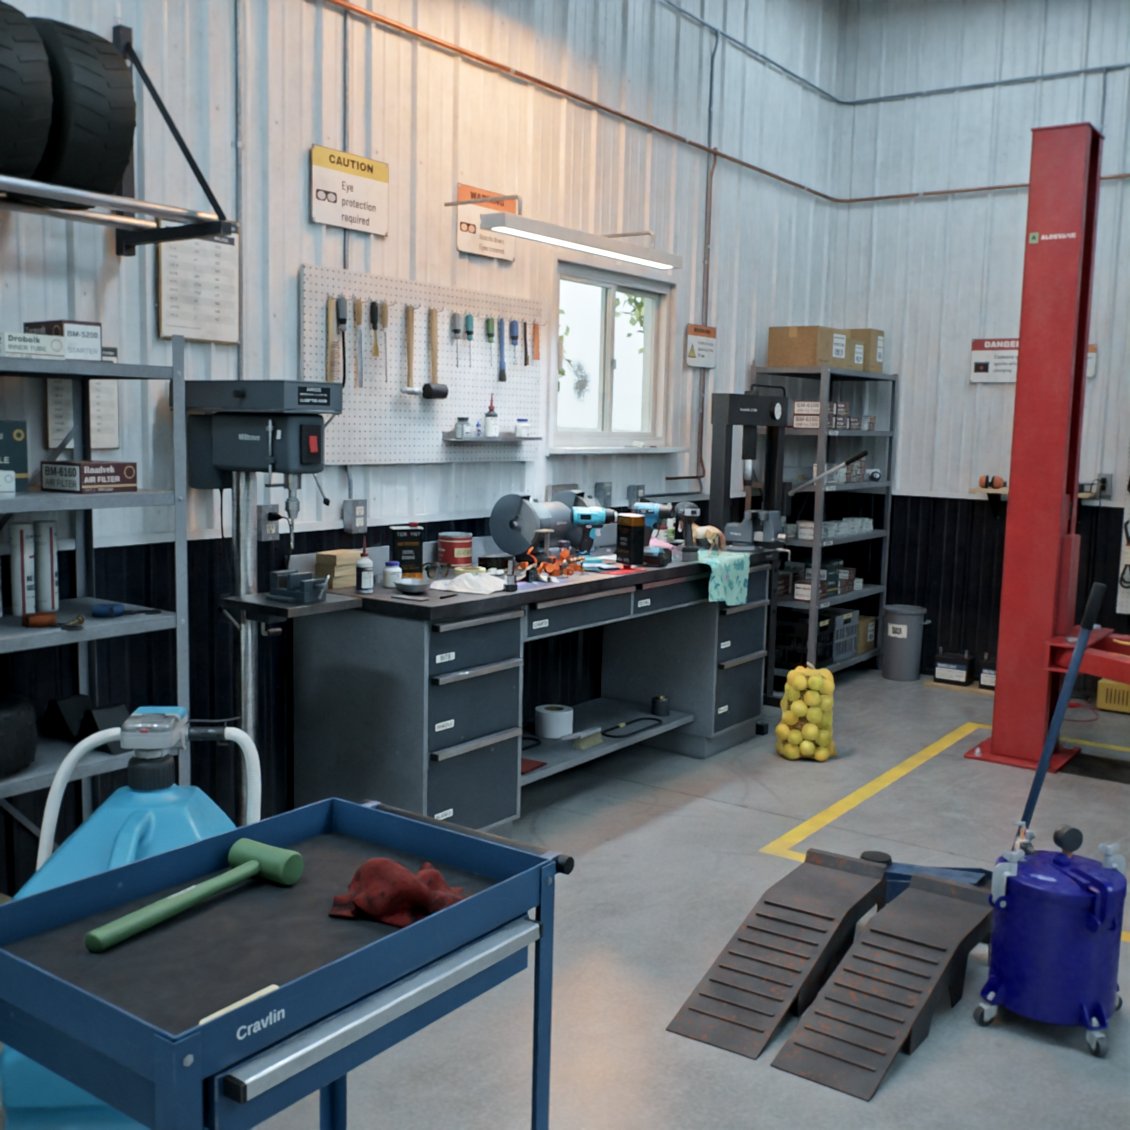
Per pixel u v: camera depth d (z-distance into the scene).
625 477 5.688
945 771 5.202
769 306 6.751
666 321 5.885
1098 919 2.819
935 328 7.068
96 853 2.353
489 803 4.009
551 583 4.206
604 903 3.683
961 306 6.969
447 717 3.792
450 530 4.677
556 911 3.614
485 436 4.597
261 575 3.940
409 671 3.719
